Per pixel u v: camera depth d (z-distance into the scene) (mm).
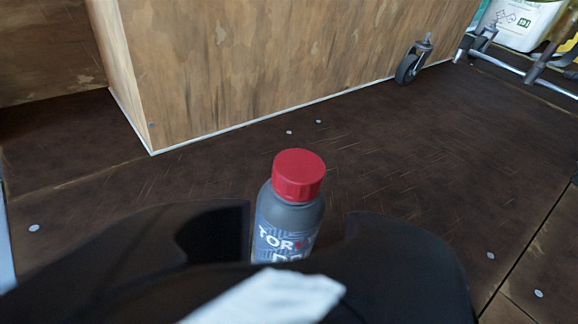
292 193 182
